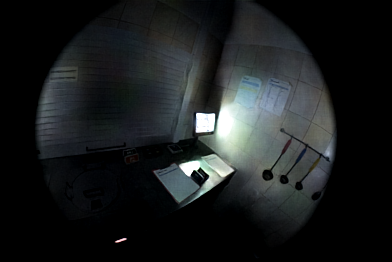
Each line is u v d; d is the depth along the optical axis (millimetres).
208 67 1030
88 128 598
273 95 710
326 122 395
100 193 431
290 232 524
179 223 795
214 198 1105
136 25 480
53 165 420
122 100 679
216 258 750
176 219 645
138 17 451
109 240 290
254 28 670
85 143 617
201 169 829
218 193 1073
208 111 1285
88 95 512
